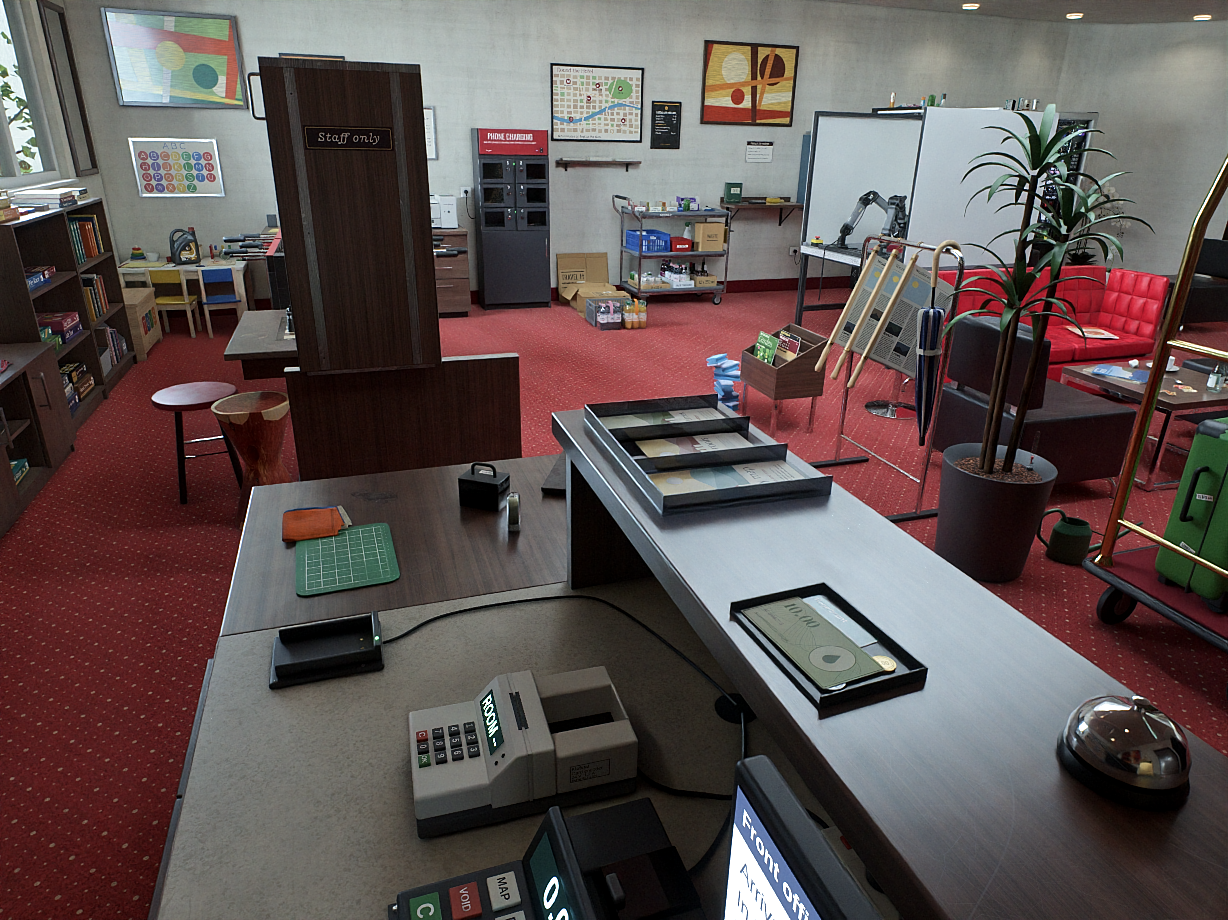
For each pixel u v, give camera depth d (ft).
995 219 17.923
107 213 20.332
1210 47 26.861
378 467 9.252
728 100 24.698
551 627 4.200
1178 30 27.154
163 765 6.522
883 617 2.491
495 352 19.087
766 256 27.142
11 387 11.037
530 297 23.783
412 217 8.341
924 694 2.147
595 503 4.393
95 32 19.061
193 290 21.759
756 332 21.676
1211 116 27.393
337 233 8.153
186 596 8.877
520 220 22.863
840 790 1.843
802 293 21.401
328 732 3.431
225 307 19.680
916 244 10.519
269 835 2.925
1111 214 28.365
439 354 8.911
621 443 3.856
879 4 25.004
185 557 9.680
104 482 11.660
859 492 11.913
